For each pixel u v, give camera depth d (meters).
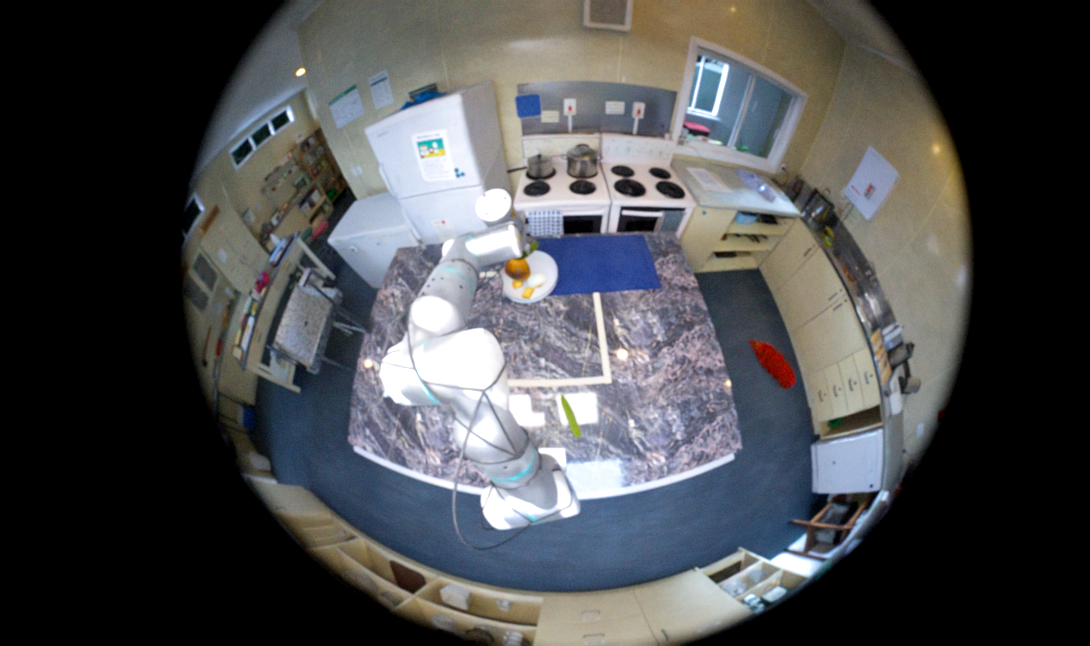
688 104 1.337
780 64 0.819
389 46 0.676
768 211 1.370
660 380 0.829
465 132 0.873
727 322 1.746
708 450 0.616
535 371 0.856
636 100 1.323
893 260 0.565
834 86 0.696
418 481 0.861
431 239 1.405
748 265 2.081
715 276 2.060
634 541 0.686
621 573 0.475
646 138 1.488
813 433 0.907
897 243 0.507
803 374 1.299
